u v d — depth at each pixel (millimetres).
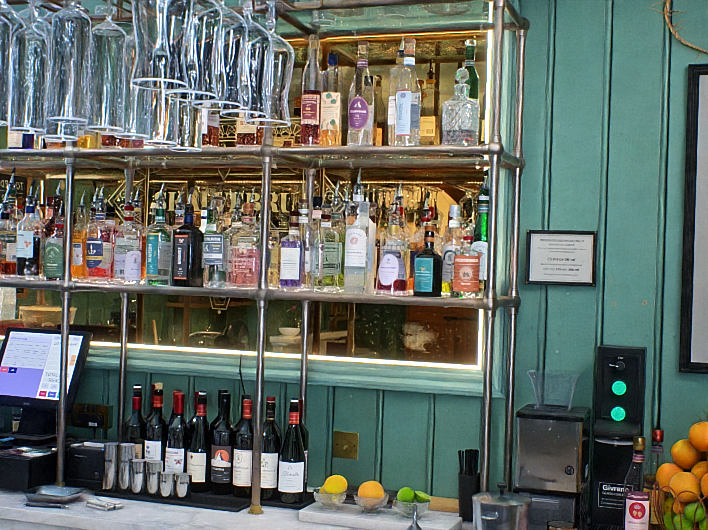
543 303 3182
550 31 3189
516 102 3144
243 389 3492
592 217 3136
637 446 2715
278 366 3436
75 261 3393
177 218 3393
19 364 3547
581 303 3143
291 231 3058
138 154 3176
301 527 2882
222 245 3131
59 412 3252
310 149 2985
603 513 2975
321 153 2977
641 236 3088
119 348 3649
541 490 2740
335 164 3333
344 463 3388
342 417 3392
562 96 3172
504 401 3216
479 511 2605
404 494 2879
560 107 3174
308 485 3428
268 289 3027
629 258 3098
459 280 2869
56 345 3528
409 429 3317
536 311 3188
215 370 3506
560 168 3171
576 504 2715
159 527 2837
